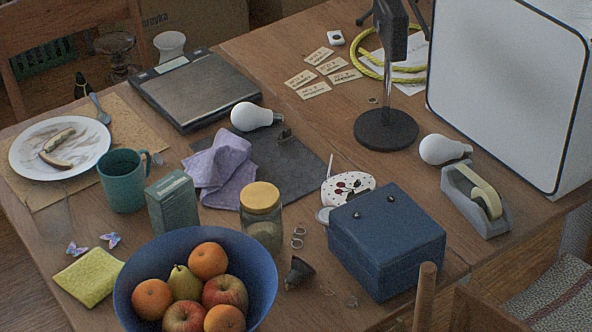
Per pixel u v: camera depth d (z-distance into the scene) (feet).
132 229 4.886
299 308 4.399
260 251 4.282
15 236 8.307
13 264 8.024
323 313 4.368
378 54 6.149
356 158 5.285
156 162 5.253
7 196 5.143
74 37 11.043
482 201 4.698
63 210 5.030
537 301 5.523
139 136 5.520
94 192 5.140
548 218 4.827
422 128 5.485
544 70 4.531
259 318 4.121
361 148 5.356
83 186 5.171
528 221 4.812
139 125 5.608
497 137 5.117
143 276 4.306
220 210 4.978
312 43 6.295
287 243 4.754
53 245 4.813
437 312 7.395
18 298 7.702
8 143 5.518
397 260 4.237
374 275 4.267
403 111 5.628
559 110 4.559
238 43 6.334
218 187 5.038
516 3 4.503
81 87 9.061
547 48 4.444
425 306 3.993
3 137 5.583
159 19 9.491
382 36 4.928
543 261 7.795
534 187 4.998
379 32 4.925
